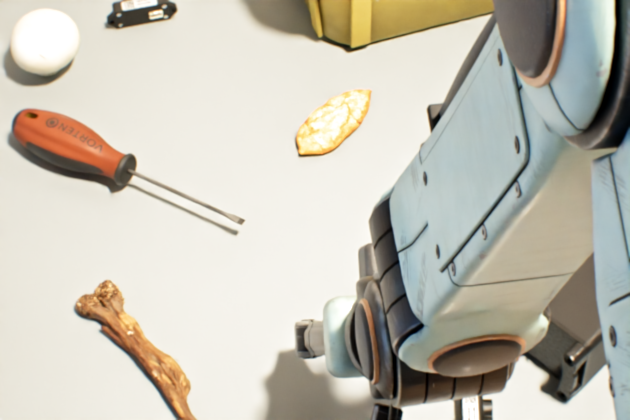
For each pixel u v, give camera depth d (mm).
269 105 904
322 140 878
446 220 444
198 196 866
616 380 309
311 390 792
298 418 782
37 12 905
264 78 917
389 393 554
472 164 412
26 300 828
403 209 494
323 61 923
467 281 445
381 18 911
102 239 851
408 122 894
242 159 881
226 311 821
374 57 924
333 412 784
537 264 438
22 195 870
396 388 550
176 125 897
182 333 814
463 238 429
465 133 416
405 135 889
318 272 834
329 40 933
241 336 812
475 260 427
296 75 917
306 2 940
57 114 873
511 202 385
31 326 818
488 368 509
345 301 664
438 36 933
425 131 890
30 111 875
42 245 849
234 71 920
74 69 925
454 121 425
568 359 755
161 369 790
